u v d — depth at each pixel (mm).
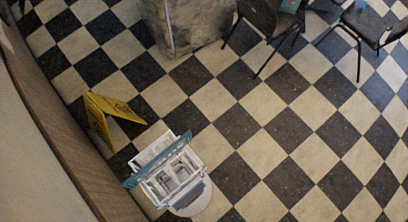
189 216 2092
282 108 2384
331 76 2484
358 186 2171
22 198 681
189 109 2377
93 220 1071
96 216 1123
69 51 2553
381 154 2254
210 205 2127
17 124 1026
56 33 2617
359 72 2374
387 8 2774
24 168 829
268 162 2235
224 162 2233
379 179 2185
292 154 2256
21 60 1842
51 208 814
